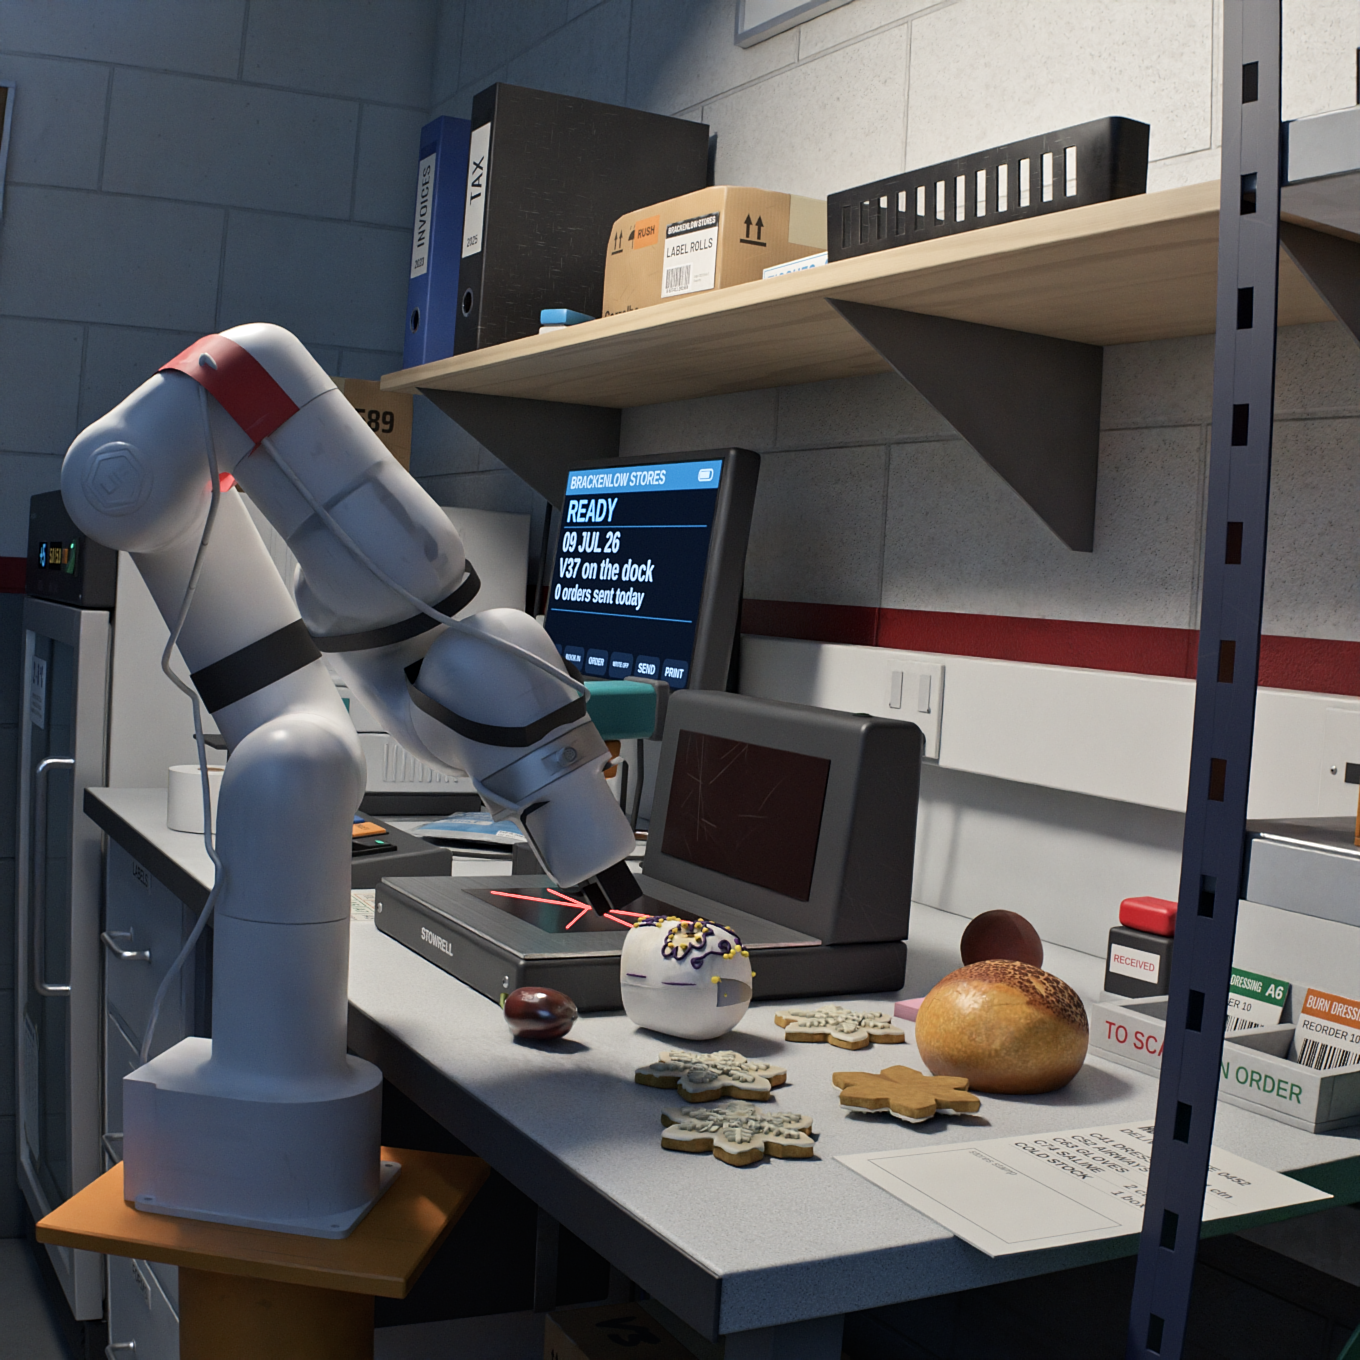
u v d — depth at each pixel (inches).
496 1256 69.55
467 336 78.49
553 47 101.33
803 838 50.99
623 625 71.71
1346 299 39.04
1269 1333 50.36
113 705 86.13
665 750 59.09
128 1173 38.35
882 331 54.47
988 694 60.26
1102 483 58.93
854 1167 34.07
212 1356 38.19
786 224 66.28
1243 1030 41.68
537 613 95.16
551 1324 67.44
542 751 38.48
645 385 80.06
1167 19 55.99
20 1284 104.70
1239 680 28.18
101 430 37.46
